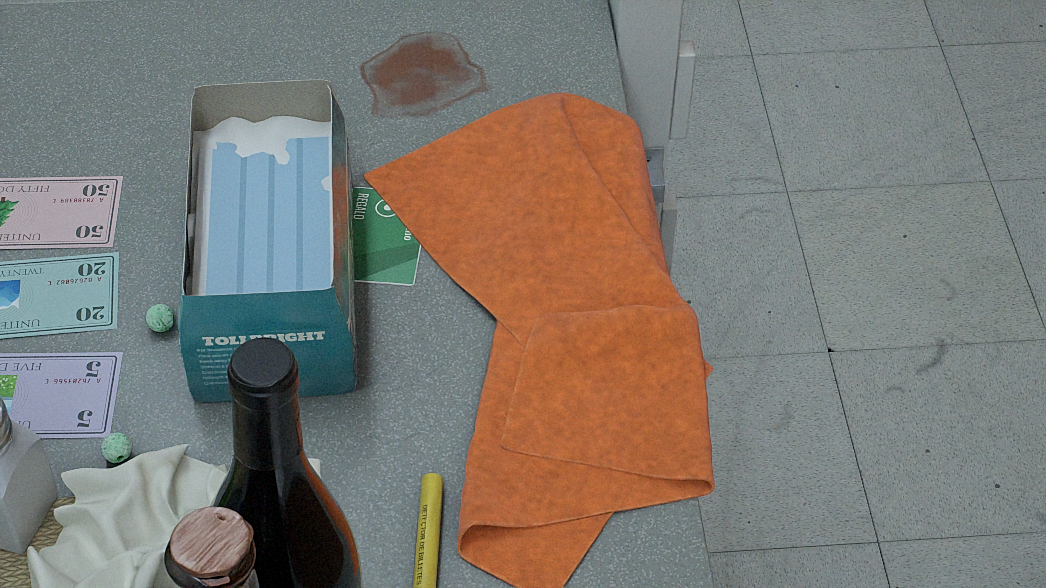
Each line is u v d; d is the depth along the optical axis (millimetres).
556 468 1022
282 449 720
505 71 1260
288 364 694
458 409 1055
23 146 1201
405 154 1201
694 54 1321
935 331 2358
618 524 1001
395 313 1105
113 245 1140
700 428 1036
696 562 985
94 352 1080
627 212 1163
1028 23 2789
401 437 1040
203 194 1093
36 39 1275
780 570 2103
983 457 2219
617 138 1209
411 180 1181
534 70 1261
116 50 1268
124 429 1041
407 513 1004
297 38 1280
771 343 2339
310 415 1050
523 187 1170
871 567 2108
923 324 2366
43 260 1130
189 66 1258
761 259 2441
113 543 960
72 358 1076
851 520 2152
